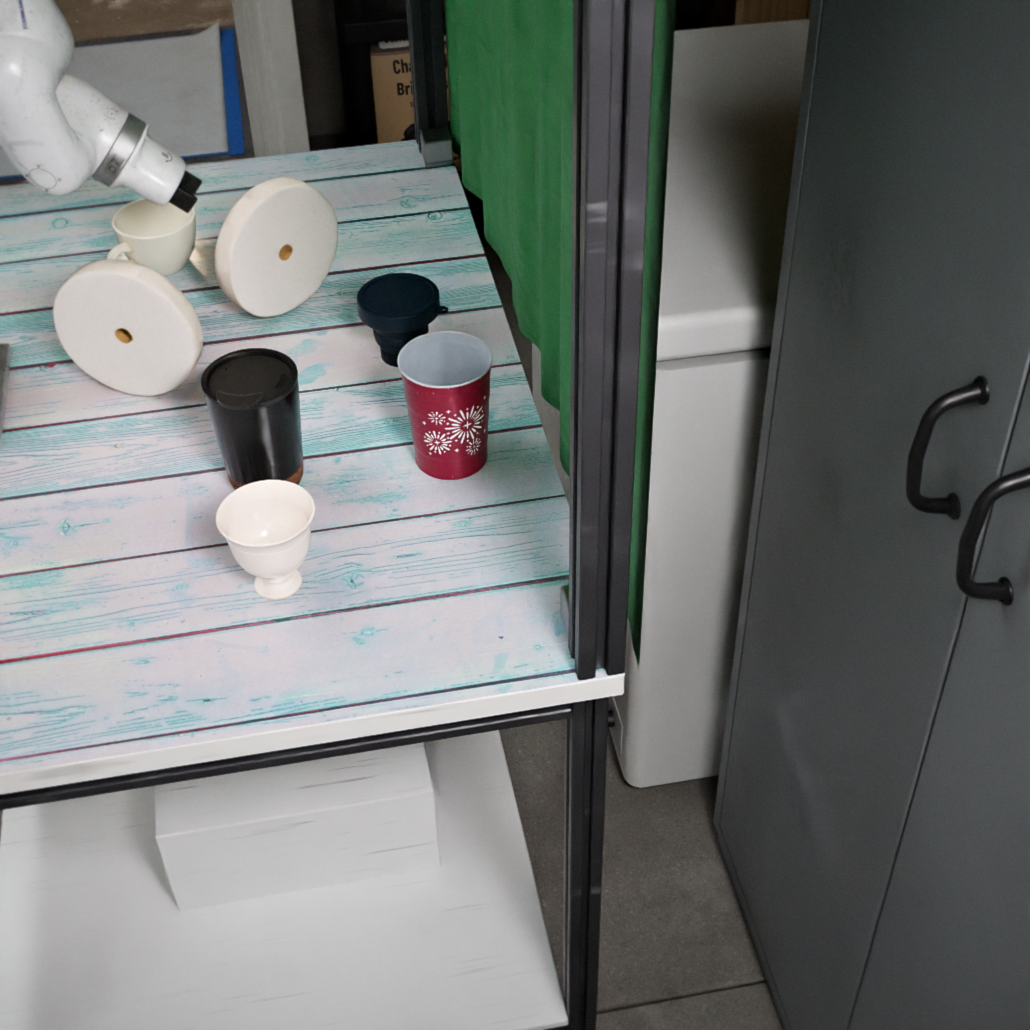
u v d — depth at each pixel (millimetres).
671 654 1889
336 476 1402
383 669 1216
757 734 1728
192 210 1659
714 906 1965
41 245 1729
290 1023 1601
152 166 1473
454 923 1693
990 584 1014
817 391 1355
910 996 1326
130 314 1431
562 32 1119
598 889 1435
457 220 1753
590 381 995
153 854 1770
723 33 2064
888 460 1206
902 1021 1357
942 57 1003
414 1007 1613
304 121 2489
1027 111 899
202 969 1652
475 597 1278
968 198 996
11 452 1438
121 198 1808
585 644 1173
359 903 1715
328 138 3407
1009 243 947
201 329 1457
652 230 966
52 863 1762
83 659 1230
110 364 1481
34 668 1223
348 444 1438
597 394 1003
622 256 933
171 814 1631
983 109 956
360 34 2825
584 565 1113
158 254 1634
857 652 1345
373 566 1309
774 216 1686
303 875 1709
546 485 1388
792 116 1871
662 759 2036
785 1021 1777
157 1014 1611
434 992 1627
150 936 1685
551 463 1412
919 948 1287
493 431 1450
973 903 1154
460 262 1683
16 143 1386
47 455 1434
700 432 1642
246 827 1628
